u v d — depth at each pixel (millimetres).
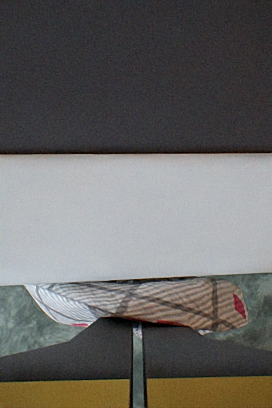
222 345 86
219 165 116
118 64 153
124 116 151
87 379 73
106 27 154
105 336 93
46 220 107
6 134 144
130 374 74
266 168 117
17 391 67
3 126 144
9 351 319
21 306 324
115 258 108
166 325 100
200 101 156
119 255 108
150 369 75
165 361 78
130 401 71
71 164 110
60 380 72
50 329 325
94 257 107
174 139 153
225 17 162
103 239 108
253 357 79
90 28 153
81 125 148
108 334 94
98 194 109
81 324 154
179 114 154
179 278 177
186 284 115
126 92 152
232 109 158
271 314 352
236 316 115
